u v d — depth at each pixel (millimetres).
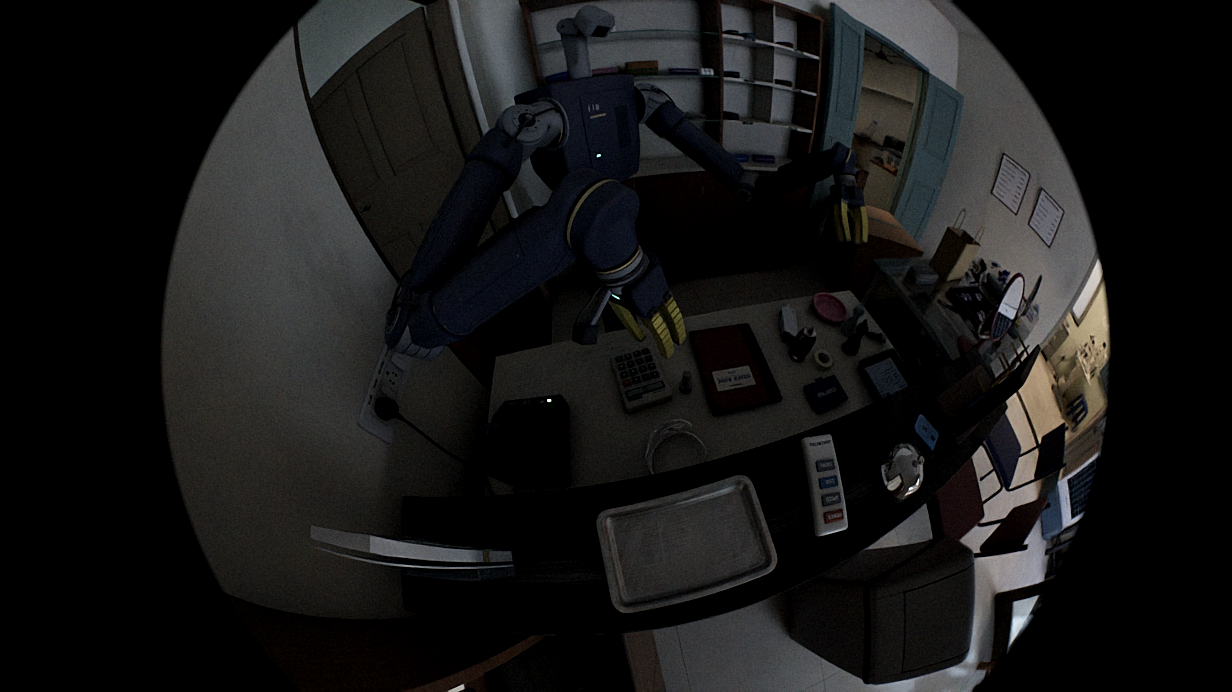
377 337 392
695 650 730
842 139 1265
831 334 691
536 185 1489
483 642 216
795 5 552
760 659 647
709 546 250
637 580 235
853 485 261
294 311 197
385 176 939
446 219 362
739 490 281
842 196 519
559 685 262
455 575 237
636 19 749
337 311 291
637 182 1350
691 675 651
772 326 727
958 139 871
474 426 704
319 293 248
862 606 373
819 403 562
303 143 132
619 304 375
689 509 277
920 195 1543
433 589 220
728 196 1480
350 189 902
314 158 172
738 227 1669
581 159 567
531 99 445
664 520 273
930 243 1883
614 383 670
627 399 611
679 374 667
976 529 593
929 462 244
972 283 770
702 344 692
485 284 278
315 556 134
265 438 122
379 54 375
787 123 1252
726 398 598
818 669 528
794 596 744
